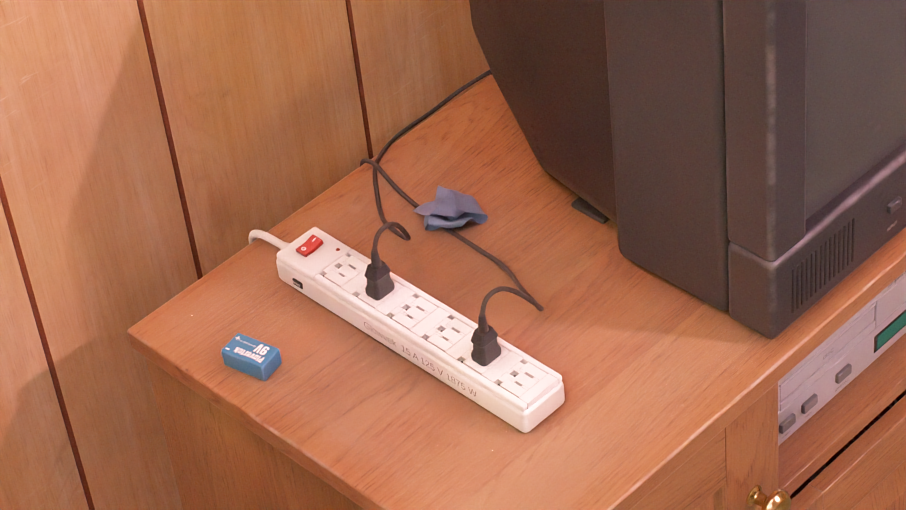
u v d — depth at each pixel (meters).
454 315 1.969
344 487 1.891
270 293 2.062
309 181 2.302
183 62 2.104
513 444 1.896
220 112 2.167
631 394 1.926
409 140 2.206
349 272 2.022
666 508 1.914
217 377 1.989
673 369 1.943
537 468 1.874
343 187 2.163
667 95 1.869
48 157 2.032
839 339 2.124
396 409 1.939
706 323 1.981
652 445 1.881
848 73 1.866
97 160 2.077
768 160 1.821
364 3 2.250
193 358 2.009
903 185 1.996
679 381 1.932
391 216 2.125
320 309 2.040
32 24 1.955
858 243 1.981
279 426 1.937
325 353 1.998
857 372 2.178
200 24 2.099
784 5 1.734
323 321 2.029
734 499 1.996
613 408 1.916
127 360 2.218
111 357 2.200
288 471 1.985
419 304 1.983
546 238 2.082
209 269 2.249
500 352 1.924
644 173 1.948
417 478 1.878
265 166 2.245
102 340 2.181
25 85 1.978
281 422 1.941
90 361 2.181
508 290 1.903
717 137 1.853
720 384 1.925
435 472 1.881
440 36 2.355
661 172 1.930
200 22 2.098
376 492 1.871
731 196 1.878
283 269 2.053
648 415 1.906
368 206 2.139
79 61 2.011
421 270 2.066
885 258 2.020
